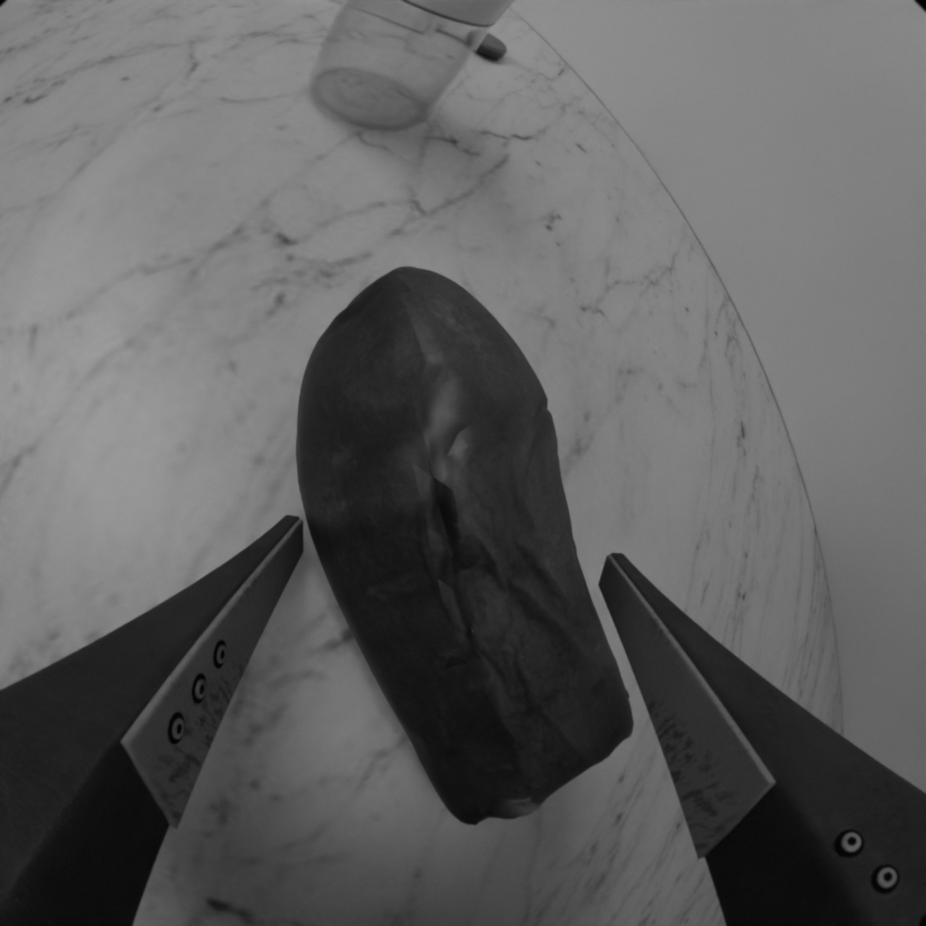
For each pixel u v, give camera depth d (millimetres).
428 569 86
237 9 145
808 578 300
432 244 170
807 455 313
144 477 105
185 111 125
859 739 319
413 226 168
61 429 93
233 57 140
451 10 108
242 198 133
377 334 90
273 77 149
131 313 109
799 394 301
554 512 99
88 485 96
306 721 112
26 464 86
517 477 90
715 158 266
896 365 224
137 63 114
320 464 95
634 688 175
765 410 303
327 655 120
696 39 213
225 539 113
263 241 135
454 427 87
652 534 198
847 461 284
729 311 308
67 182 98
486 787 88
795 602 279
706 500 228
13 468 84
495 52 229
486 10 112
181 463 111
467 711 89
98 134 105
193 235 122
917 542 243
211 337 121
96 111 104
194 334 119
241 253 130
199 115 128
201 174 126
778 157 227
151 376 110
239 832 92
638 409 212
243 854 90
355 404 88
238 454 120
